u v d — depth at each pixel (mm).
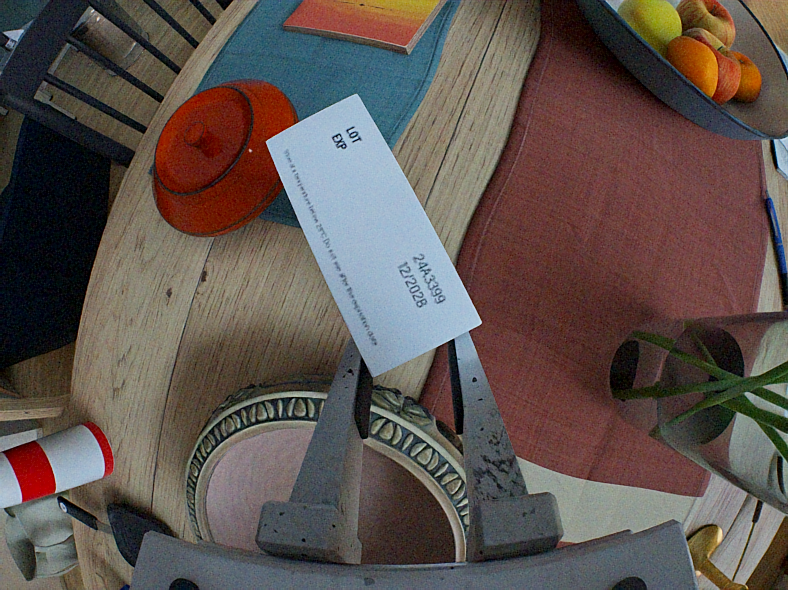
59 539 392
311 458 79
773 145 238
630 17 211
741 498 220
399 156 266
